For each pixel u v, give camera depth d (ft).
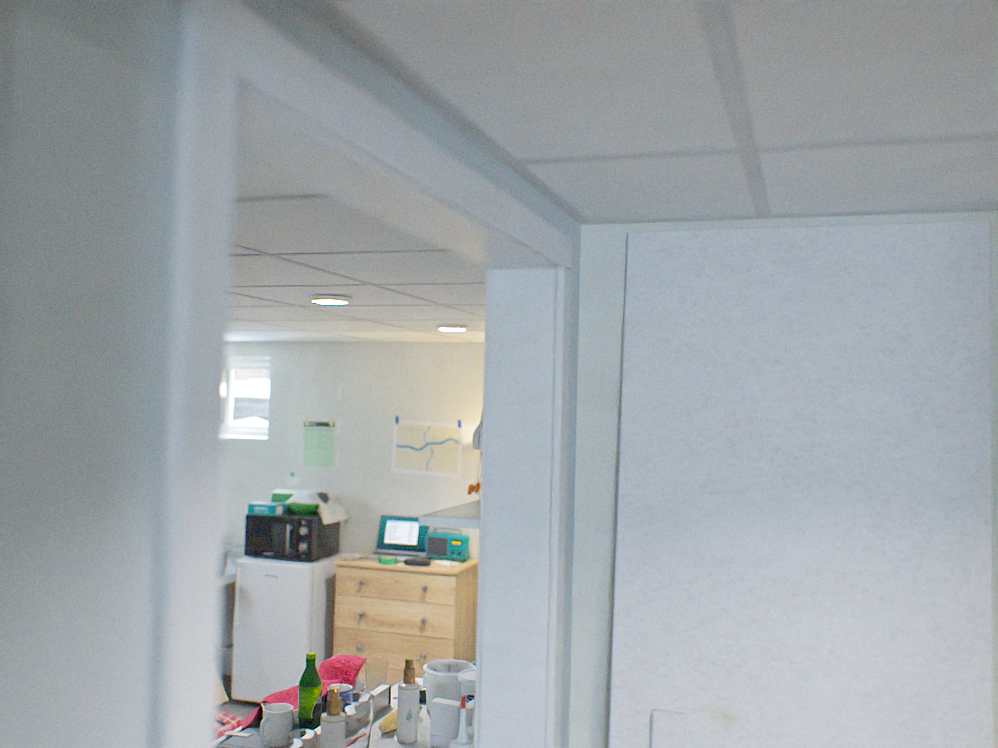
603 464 6.169
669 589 5.774
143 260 2.188
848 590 5.469
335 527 19.046
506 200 4.600
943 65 3.267
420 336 17.741
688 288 5.952
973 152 4.339
